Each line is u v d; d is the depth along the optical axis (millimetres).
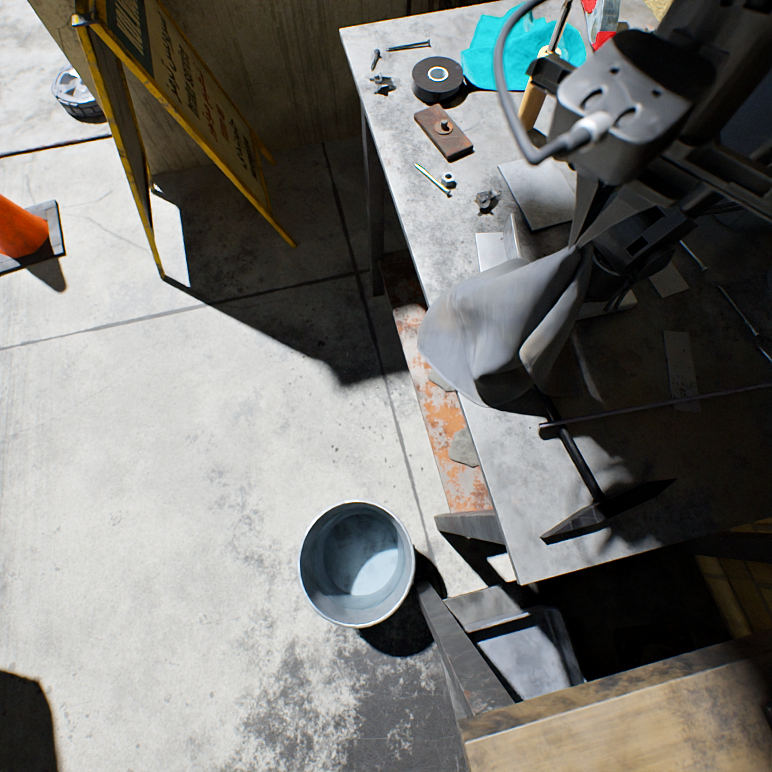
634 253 403
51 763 995
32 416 1297
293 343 1369
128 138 1164
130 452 1252
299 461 1235
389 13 1302
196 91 1116
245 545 1157
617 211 258
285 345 1367
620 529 416
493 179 574
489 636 846
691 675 307
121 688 1045
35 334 1396
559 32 481
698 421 452
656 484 414
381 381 1318
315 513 1183
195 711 1026
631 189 231
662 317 497
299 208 1563
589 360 479
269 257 1489
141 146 1417
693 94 157
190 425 1278
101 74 846
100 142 1700
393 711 1020
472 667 470
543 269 328
